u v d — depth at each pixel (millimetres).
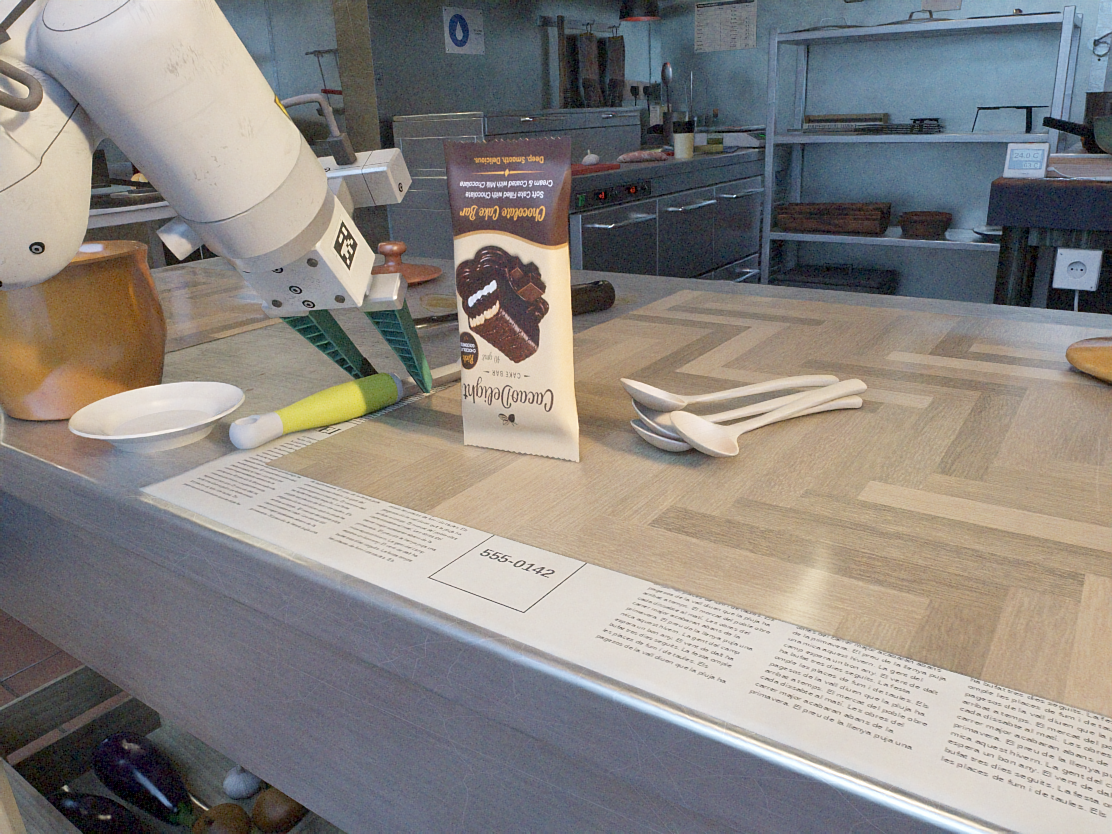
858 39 3282
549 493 444
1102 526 384
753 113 3773
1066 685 281
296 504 447
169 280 1135
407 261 1200
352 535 411
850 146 3580
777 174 3681
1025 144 1845
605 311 848
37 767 1133
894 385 588
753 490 437
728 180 3239
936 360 640
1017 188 1822
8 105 304
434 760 422
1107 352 587
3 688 1719
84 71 334
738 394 519
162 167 379
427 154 2621
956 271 3490
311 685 469
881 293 3404
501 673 323
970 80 3247
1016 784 243
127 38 328
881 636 313
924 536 383
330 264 460
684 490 441
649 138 3823
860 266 3711
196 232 425
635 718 290
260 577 406
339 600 372
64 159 341
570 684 304
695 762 280
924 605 331
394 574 374
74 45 328
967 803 237
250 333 824
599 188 2495
